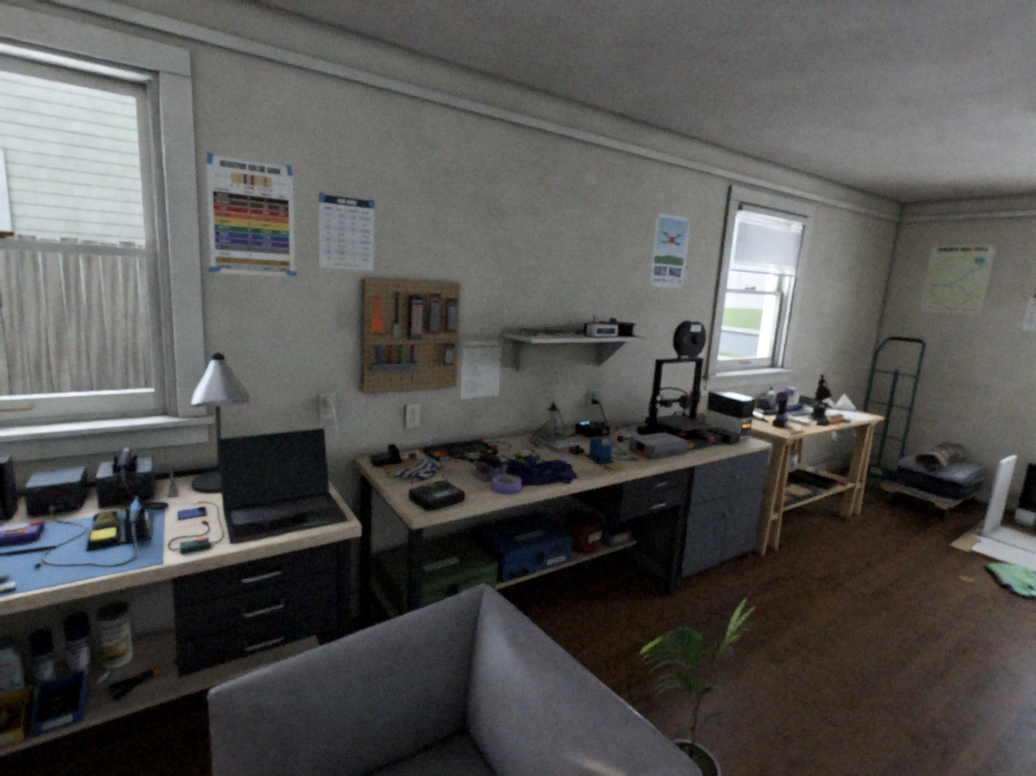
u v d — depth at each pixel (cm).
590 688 108.7
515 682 115.5
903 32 170.4
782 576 291.6
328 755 107.7
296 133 190.1
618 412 310.3
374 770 114.8
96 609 182.9
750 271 352.4
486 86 227.2
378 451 230.5
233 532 145.6
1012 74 196.1
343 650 115.9
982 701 207.8
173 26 164.1
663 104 250.1
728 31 176.6
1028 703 208.2
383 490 193.4
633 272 296.2
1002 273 407.0
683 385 339.3
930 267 445.3
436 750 120.3
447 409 245.8
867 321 465.9
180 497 167.7
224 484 159.9
